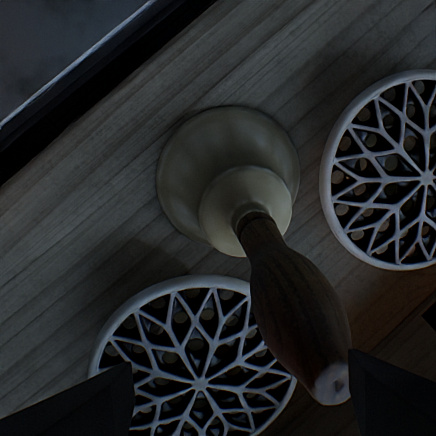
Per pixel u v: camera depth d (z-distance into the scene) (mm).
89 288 245
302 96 262
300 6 259
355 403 86
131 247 248
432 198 252
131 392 90
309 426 259
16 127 757
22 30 195
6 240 235
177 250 253
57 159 238
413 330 270
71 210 241
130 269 248
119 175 245
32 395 241
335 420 251
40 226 238
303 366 104
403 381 70
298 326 112
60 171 239
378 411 72
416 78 236
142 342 215
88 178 242
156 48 1010
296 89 261
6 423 59
